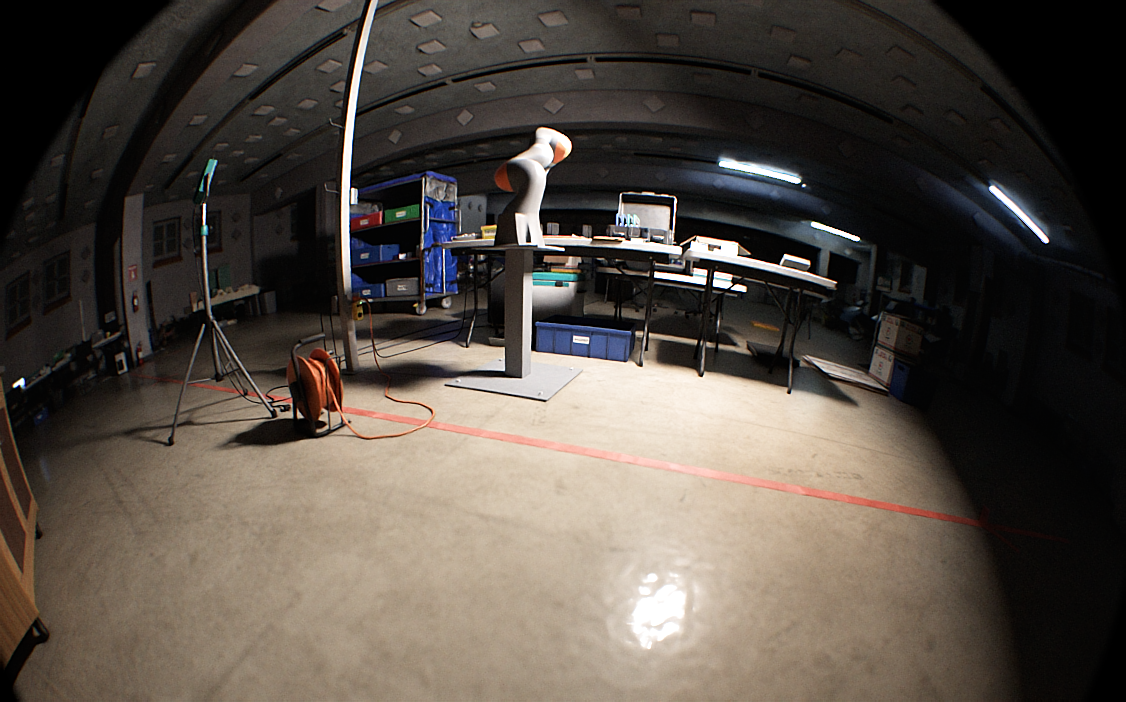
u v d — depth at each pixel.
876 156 3.252
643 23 2.229
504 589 0.700
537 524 0.884
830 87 2.252
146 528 0.657
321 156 6.188
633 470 1.119
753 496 1.004
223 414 1.439
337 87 3.165
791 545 0.808
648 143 7.038
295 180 6.656
